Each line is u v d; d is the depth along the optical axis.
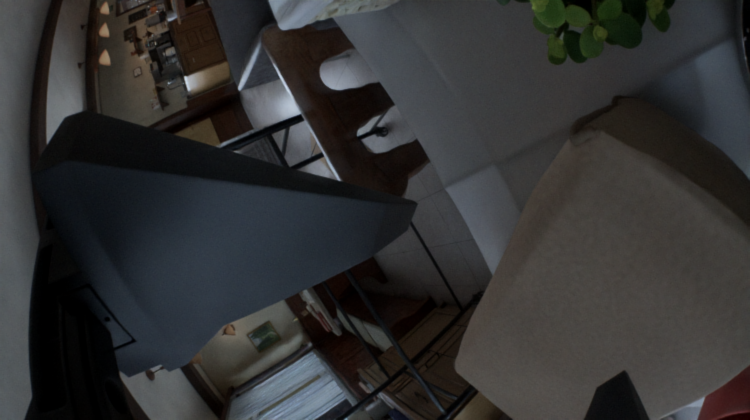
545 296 0.104
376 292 3.165
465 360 0.191
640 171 0.055
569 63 0.159
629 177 0.059
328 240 0.056
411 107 0.341
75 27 1.986
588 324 0.085
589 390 0.090
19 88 0.794
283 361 3.225
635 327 0.064
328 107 0.517
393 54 0.316
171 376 2.077
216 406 2.415
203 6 3.665
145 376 1.616
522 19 0.171
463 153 0.307
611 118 0.074
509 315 0.130
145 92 3.524
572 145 0.077
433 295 2.070
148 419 1.126
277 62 0.470
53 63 1.418
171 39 3.351
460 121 0.288
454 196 0.354
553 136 0.203
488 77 0.231
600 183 0.069
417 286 2.224
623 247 0.065
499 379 0.160
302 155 3.016
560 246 0.089
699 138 0.056
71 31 1.853
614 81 0.133
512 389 0.151
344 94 0.528
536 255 0.101
